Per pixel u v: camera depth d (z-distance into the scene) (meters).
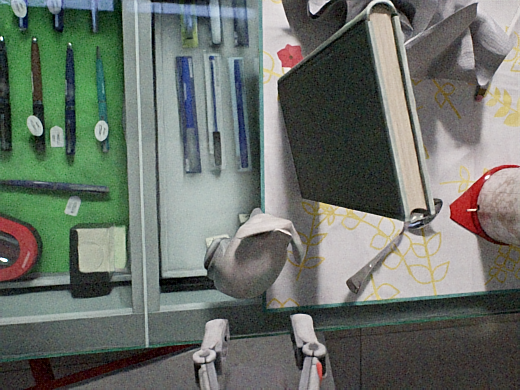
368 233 0.487
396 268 0.497
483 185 0.503
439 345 1.532
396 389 1.508
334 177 0.359
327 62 0.315
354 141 0.305
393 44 0.256
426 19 0.418
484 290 0.524
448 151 0.501
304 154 0.420
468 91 0.501
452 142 0.501
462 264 0.515
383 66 0.256
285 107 0.442
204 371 0.214
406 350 1.506
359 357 1.470
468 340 1.555
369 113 0.274
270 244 0.368
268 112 0.454
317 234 0.474
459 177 0.506
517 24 0.508
